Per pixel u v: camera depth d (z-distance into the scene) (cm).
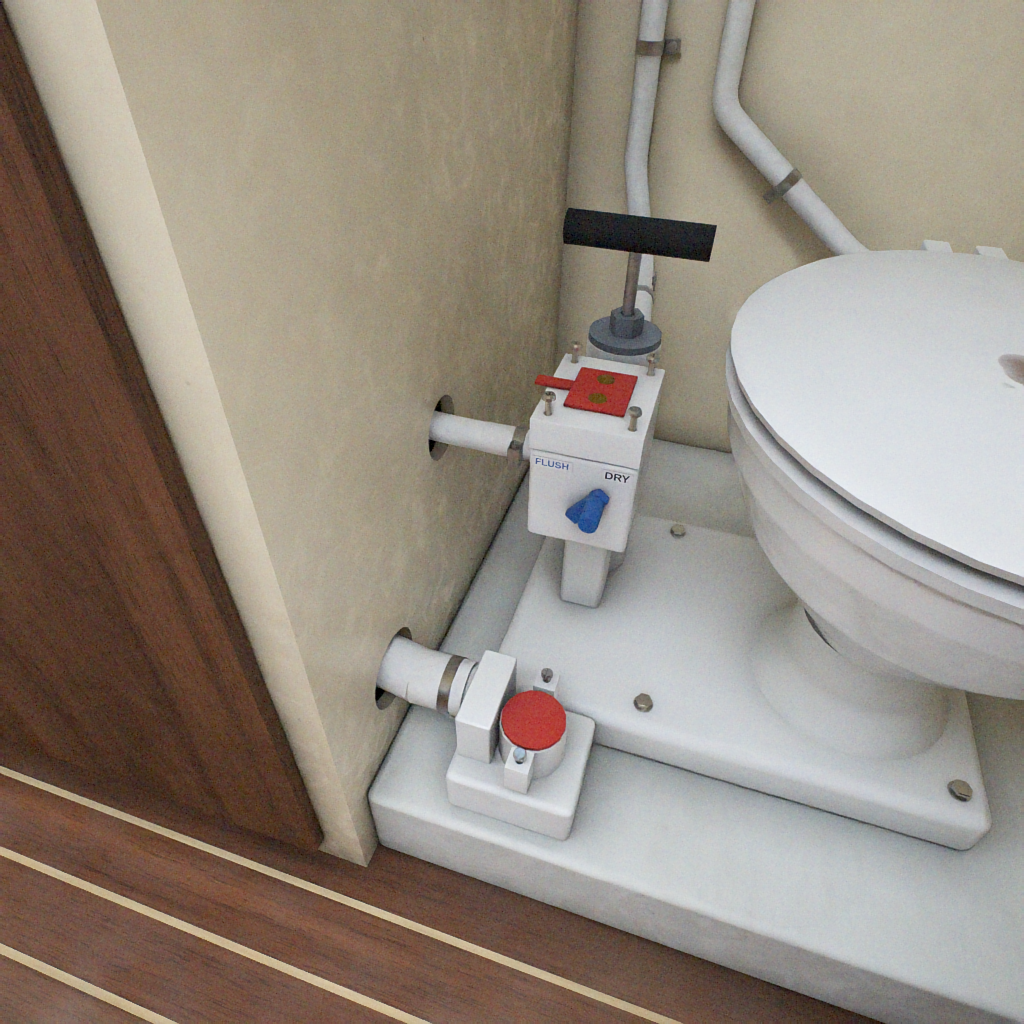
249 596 39.1
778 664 59.9
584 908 58.1
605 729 58.8
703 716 58.1
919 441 34.2
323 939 58.3
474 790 53.7
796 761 55.2
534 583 69.5
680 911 52.5
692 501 87.3
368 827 60.7
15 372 30.5
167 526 34.6
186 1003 54.8
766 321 44.4
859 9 62.4
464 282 54.7
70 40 21.4
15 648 51.6
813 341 42.1
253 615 40.3
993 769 60.2
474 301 57.9
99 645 46.5
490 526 79.7
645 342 54.7
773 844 55.1
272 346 32.3
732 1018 54.5
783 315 45.0
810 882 52.9
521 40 55.4
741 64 65.6
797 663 58.1
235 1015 54.2
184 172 25.0
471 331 58.8
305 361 35.2
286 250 31.7
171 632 41.9
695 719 57.9
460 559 70.6
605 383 50.3
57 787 68.0
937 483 31.8
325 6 30.7
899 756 55.4
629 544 73.9
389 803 57.4
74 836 64.5
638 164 73.3
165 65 23.2
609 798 57.7
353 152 35.4
